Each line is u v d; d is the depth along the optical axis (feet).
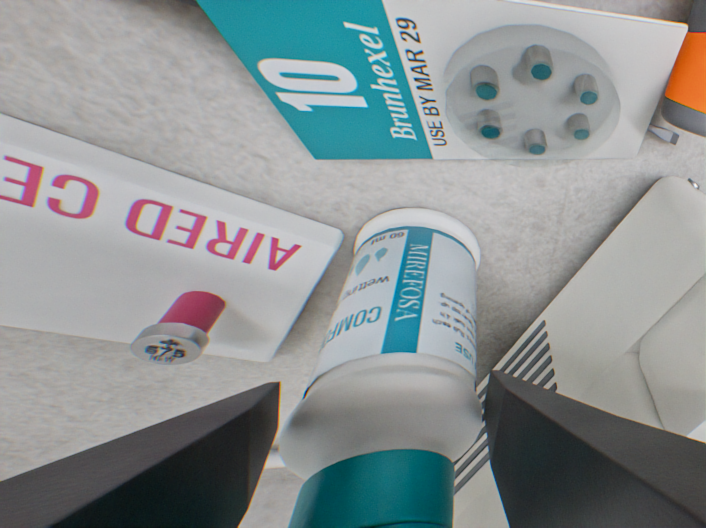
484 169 0.393
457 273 0.357
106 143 0.285
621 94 0.344
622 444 0.170
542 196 0.435
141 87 0.273
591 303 0.427
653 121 0.425
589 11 0.268
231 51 0.278
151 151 0.296
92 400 0.400
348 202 0.368
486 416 0.280
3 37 0.239
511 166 0.401
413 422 0.243
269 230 0.331
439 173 0.380
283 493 0.571
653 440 0.177
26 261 0.286
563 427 0.185
